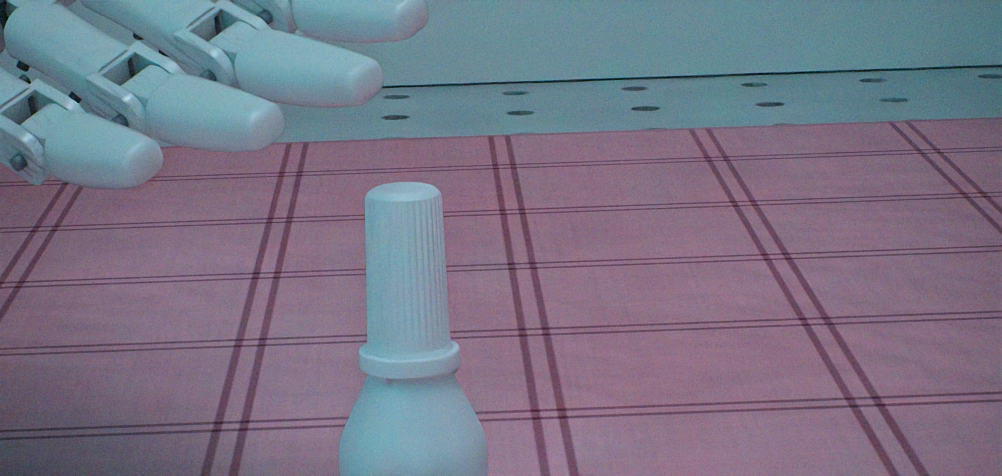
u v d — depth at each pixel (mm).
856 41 1143
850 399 645
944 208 860
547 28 1136
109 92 495
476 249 820
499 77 1141
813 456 601
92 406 659
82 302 767
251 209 890
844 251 803
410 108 1085
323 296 766
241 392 668
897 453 601
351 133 1032
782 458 600
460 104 1092
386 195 495
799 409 638
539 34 1137
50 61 507
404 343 499
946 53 1146
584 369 679
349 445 505
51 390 675
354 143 1006
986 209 856
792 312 731
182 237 850
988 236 817
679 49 1141
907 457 598
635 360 687
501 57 1139
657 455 605
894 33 1143
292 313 747
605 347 700
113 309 758
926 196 879
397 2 494
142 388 674
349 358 697
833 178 913
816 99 1078
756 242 819
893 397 646
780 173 925
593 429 627
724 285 765
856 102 1068
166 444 625
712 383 663
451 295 762
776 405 642
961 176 910
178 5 512
